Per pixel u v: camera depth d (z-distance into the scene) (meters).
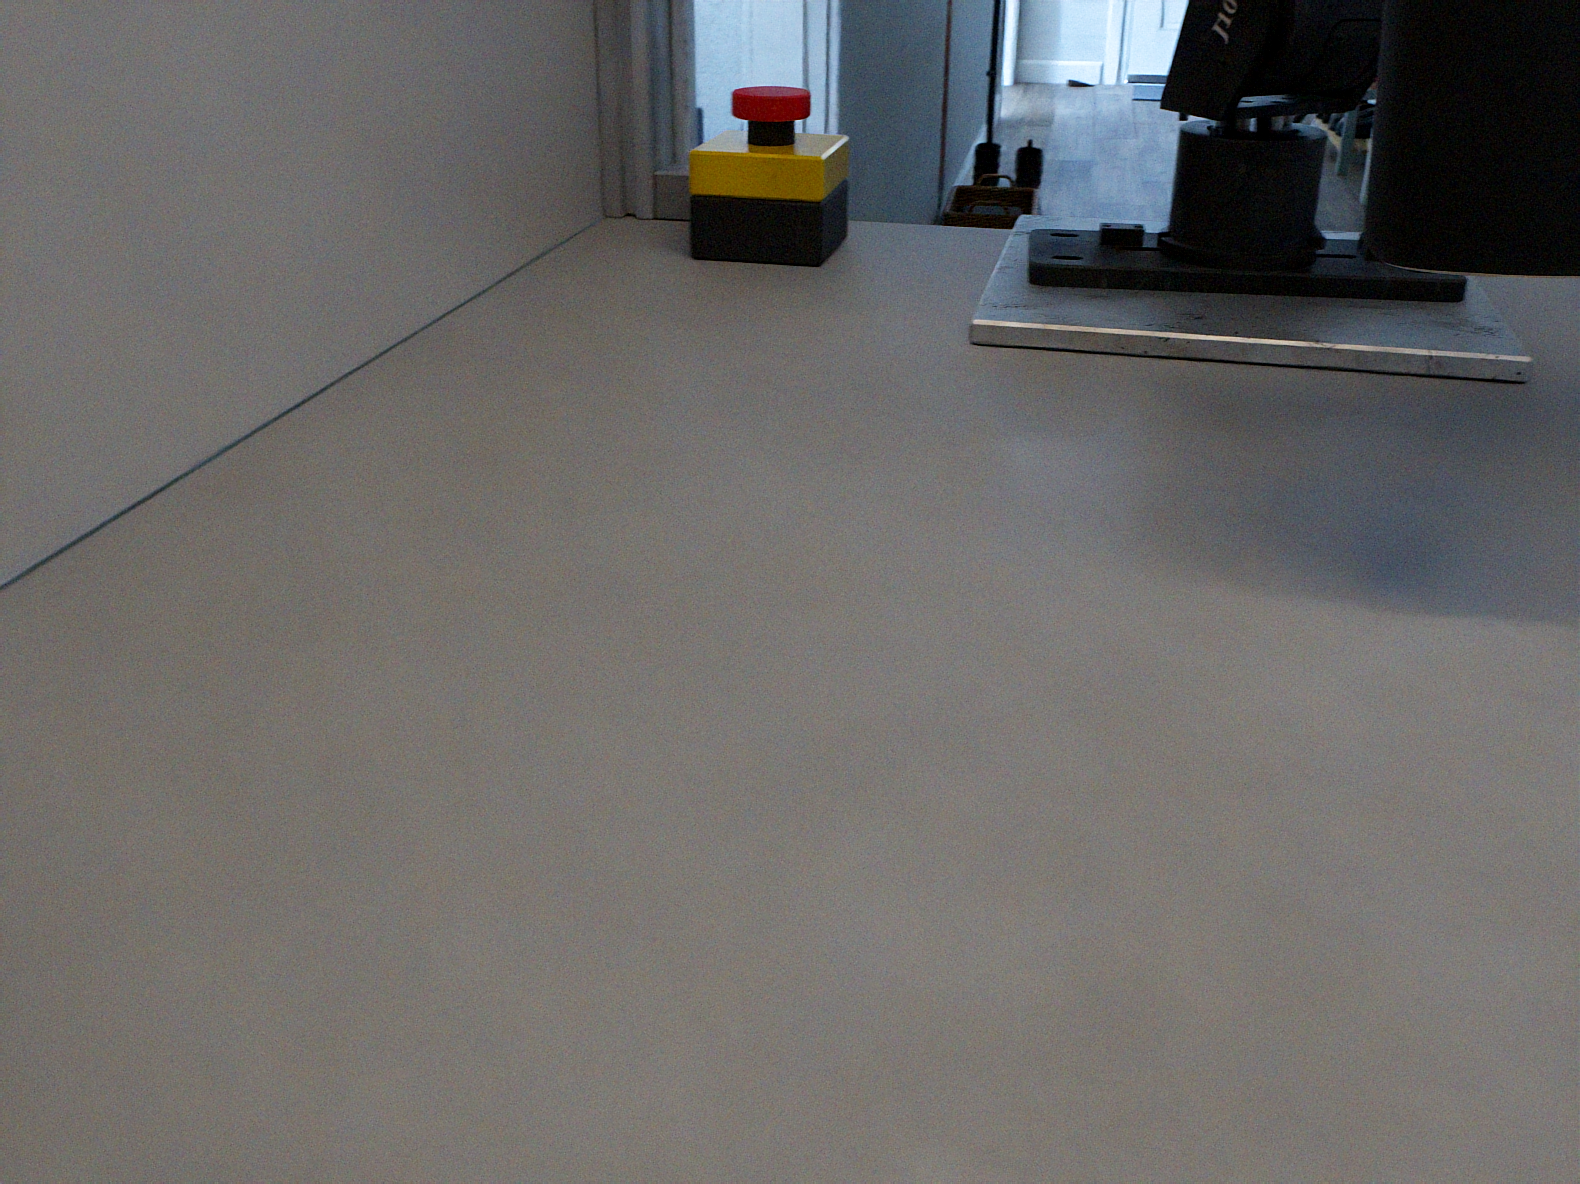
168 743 0.348
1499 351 0.598
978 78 4.908
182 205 0.484
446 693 0.370
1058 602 0.417
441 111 0.653
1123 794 0.332
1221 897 0.299
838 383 0.591
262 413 0.541
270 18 0.520
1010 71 6.908
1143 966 0.280
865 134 2.457
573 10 0.787
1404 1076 0.255
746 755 0.345
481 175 0.699
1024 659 0.387
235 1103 0.248
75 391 0.443
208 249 0.499
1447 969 0.280
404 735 0.352
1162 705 0.367
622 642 0.394
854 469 0.508
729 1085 0.252
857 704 0.366
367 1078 0.253
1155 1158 0.238
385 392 0.578
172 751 0.345
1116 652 0.391
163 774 0.336
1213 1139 0.242
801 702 0.367
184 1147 0.239
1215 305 0.657
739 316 0.677
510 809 0.325
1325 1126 0.245
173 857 0.308
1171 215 0.697
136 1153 0.238
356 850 0.311
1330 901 0.298
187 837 0.315
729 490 0.490
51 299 0.429
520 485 0.493
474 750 0.346
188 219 0.487
